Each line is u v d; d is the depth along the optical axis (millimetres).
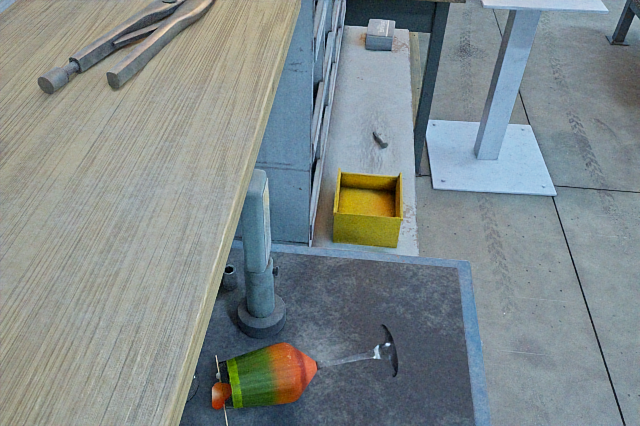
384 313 855
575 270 2278
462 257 2310
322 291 884
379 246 1233
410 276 910
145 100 464
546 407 1831
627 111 3155
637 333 2053
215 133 432
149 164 402
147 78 490
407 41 1962
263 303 785
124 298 314
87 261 333
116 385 275
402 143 1519
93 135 426
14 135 424
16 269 328
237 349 803
